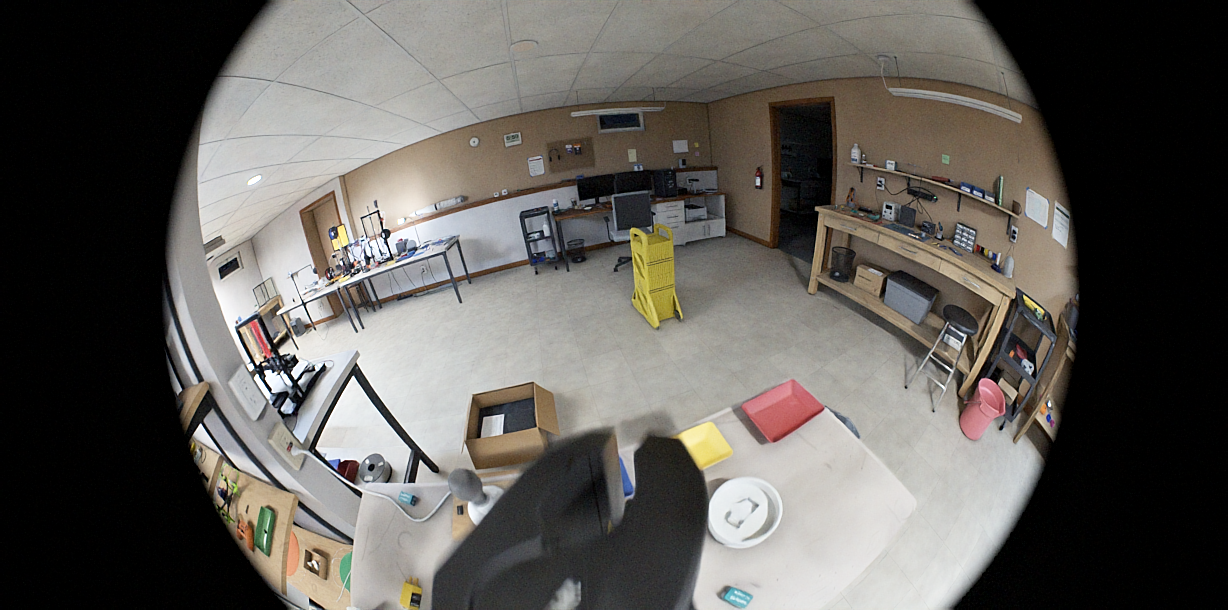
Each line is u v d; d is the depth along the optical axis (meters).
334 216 3.036
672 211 3.794
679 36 1.440
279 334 2.529
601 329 2.417
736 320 2.284
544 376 1.942
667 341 2.161
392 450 1.040
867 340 1.711
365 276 2.629
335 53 0.456
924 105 0.977
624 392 1.736
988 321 0.810
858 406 1.234
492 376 1.972
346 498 0.402
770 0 0.772
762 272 3.054
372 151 2.442
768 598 0.210
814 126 4.612
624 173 3.857
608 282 3.268
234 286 1.449
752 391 1.575
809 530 0.299
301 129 0.828
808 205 5.020
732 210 4.398
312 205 2.529
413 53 0.898
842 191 2.303
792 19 0.916
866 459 0.376
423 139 3.065
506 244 4.002
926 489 0.560
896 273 1.677
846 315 2.060
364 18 0.380
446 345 2.402
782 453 0.468
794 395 0.593
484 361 2.147
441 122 2.593
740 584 0.251
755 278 2.938
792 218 5.245
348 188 2.853
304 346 2.540
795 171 4.943
